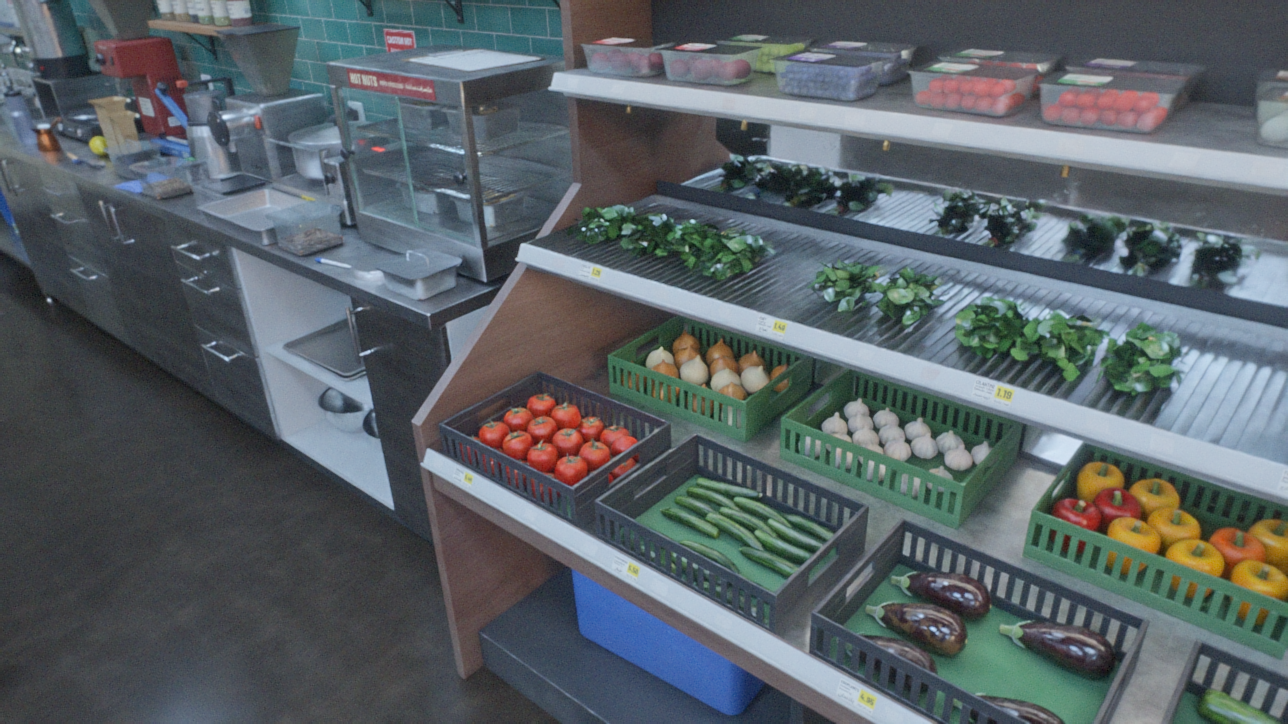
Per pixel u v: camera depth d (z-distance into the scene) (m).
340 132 2.375
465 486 1.836
